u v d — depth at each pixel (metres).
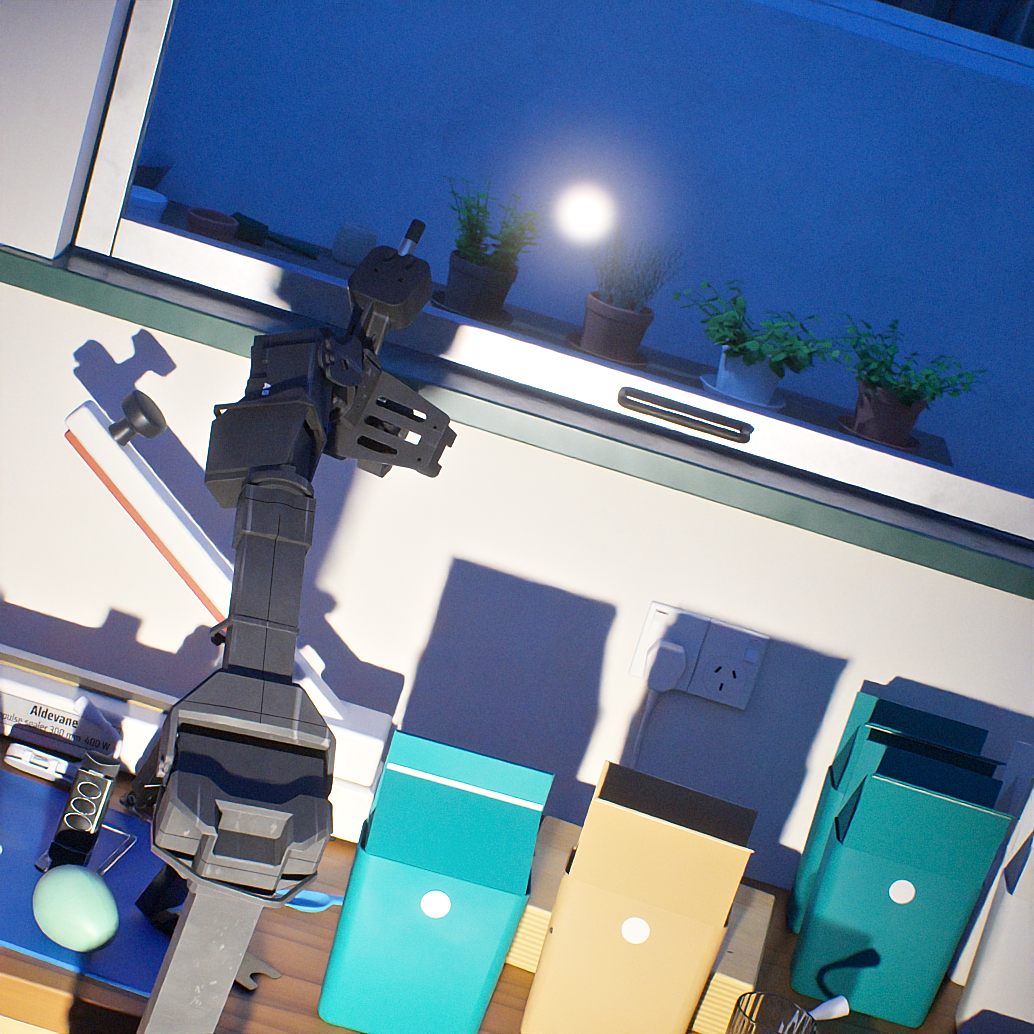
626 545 2.431
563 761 2.494
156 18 2.391
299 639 2.482
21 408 2.442
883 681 2.446
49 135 2.370
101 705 2.299
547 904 2.179
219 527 2.458
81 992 1.940
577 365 2.447
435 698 2.487
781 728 2.467
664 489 2.413
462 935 1.971
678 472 2.387
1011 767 2.411
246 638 1.583
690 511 2.417
